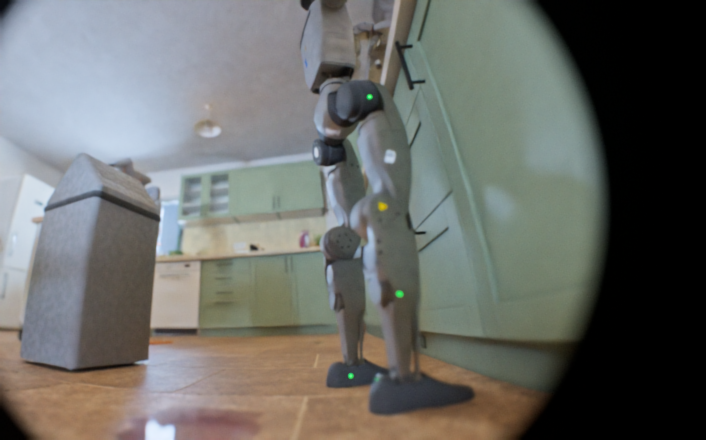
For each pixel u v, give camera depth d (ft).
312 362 3.569
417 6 2.148
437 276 2.504
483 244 1.674
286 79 9.822
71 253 3.213
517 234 1.356
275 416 1.553
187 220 12.977
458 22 1.637
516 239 1.367
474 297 1.799
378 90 2.193
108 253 3.389
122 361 3.260
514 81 1.234
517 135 1.279
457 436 1.044
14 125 10.978
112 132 12.070
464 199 1.855
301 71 9.509
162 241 14.208
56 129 11.544
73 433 1.158
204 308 10.670
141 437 1.214
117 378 2.596
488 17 1.323
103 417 1.451
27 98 9.668
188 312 10.642
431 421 1.268
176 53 8.596
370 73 5.840
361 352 2.301
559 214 1.050
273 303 10.318
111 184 3.693
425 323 2.818
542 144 1.113
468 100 1.695
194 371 3.118
